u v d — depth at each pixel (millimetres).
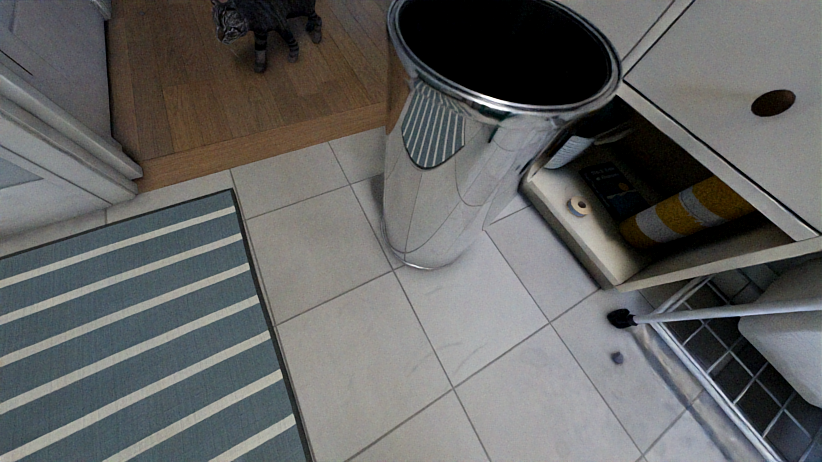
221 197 671
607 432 528
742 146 351
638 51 408
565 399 547
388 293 608
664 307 551
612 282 605
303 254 629
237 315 548
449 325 591
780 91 294
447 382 537
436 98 218
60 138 500
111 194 609
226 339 526
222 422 466
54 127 498
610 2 416
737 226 538
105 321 517
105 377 477
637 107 437
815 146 302
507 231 725
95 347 496
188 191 673
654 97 412
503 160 257
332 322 566
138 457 433
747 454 538
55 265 554
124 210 630
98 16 908
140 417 456
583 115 217
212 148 744
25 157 474
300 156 766
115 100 786
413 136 278
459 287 635
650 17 382
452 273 649
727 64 336
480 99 207
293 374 514
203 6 1067
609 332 624
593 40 280
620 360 587
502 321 608
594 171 716
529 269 678
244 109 828
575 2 458
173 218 631
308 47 1018
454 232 424
